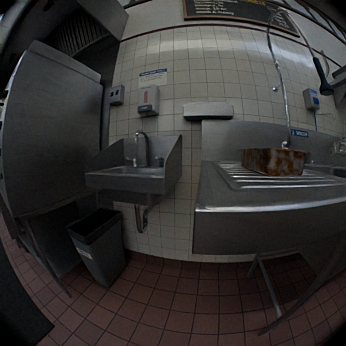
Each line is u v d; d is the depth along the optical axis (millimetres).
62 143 576
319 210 77
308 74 484
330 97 448
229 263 826
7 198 244
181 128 784
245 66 626
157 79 767
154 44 727
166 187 472
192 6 556
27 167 363
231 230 101
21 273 342
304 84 521
